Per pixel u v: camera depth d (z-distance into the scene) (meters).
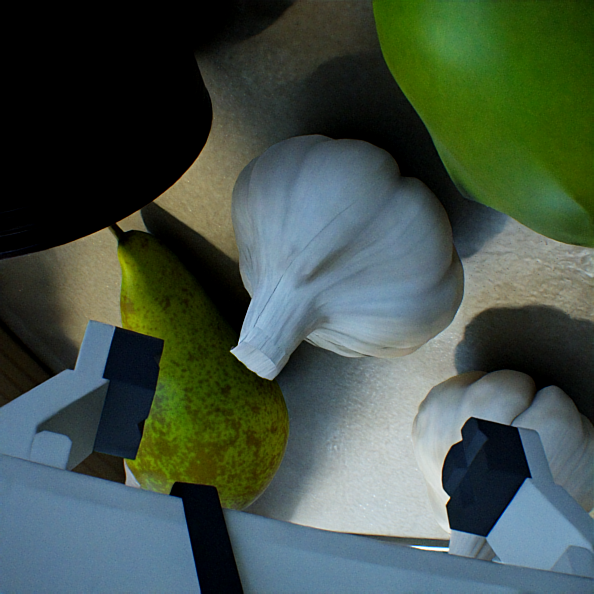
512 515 0.171
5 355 0.413
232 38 0.215
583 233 0.116
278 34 0.207
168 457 0.281
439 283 0.203
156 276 0.282
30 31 0.154
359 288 0.201
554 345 0.237
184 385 0.281
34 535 0.112
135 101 0.173
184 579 0.114
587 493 0.229
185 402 0.280
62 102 0.162
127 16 0.167
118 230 0.283
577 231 0.116
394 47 0.118
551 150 0.105
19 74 0.156
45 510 0.115
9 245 0.172
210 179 0.260
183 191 0.270
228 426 0.281
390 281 0.200
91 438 0.159
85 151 0.169
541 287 0.224
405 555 0.130
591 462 0.227
